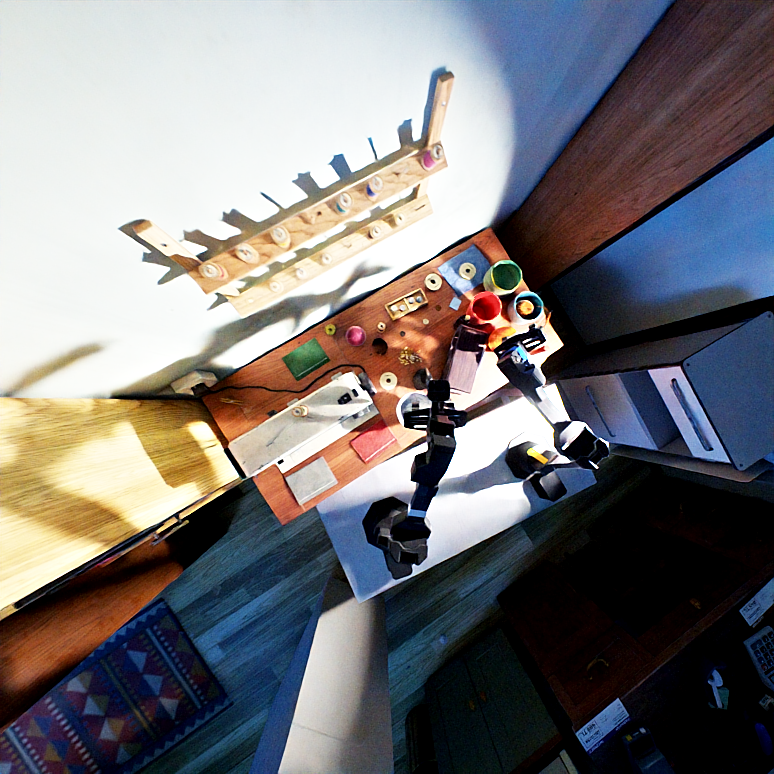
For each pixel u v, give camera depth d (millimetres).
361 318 951
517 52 414
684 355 994
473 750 1215
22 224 272
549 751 1079
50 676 729
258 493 1605
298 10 247
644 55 547
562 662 1187
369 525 1031
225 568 1572
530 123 593
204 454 806
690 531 1384
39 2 178
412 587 1665
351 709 964
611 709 973
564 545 1764
